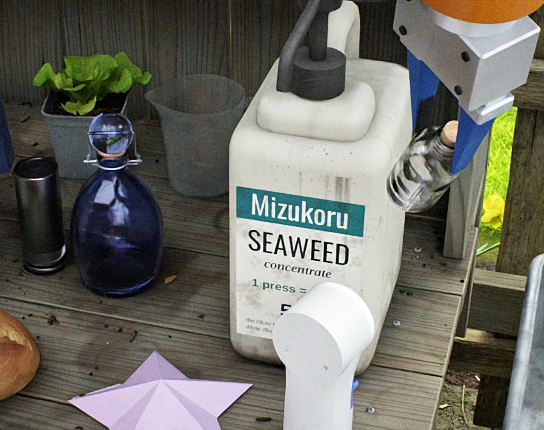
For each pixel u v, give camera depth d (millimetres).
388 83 1050
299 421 975
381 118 1002
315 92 961
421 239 1271
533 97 1825
